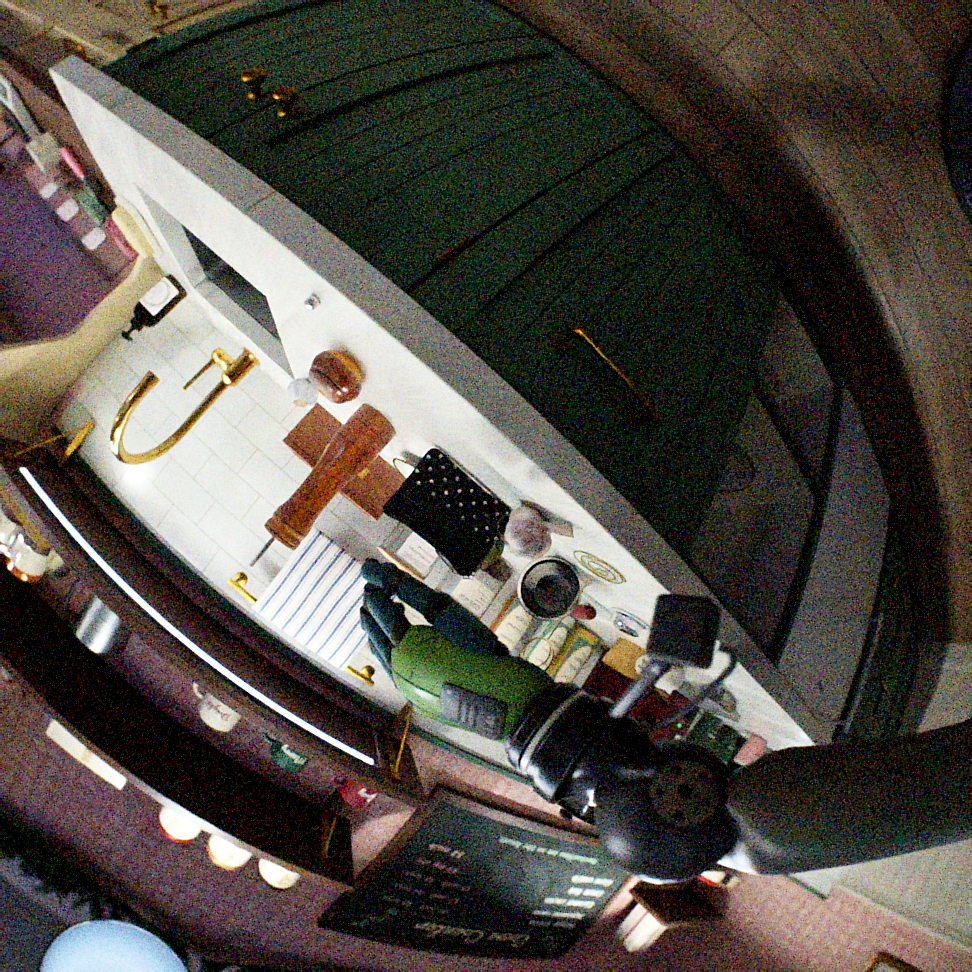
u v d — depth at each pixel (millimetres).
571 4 412
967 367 460
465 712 192
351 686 771
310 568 699
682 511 410
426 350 277
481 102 378
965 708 764
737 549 705
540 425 307
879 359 643
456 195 338
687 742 146
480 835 837
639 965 997
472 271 337
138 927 265
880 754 100
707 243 520
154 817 542
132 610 461
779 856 89
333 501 798
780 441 563
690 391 448
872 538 735
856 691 662
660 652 121
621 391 401
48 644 446
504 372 340
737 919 920
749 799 107
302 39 285
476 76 381
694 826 105
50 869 313
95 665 530
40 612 480
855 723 674
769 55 323
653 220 469
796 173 483
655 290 445
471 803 828
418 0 362
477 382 290
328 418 641
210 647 577
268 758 688
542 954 845
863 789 90
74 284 555
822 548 583
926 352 530
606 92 478
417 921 729
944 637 1006
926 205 332
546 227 377
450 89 362
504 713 183
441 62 352
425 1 367
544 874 893
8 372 380
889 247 451
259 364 695
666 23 371
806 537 568
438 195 341
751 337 517
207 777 543
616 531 327
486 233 362
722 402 461
